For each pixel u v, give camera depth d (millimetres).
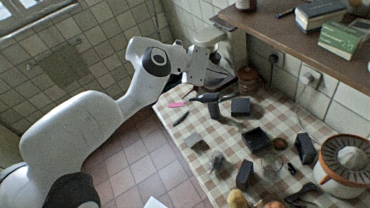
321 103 835
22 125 2034
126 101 600
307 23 540
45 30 1654
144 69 562
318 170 700
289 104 970
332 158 638
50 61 1743
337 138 669
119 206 1660
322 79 768
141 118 2206
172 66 660
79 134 366
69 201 317
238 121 984
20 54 1674
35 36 1648
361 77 436
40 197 321
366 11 532
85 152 384
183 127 1045
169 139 1943
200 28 1478
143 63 565
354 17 556
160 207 962
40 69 1807
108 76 2137
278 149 849
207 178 851
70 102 397
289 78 924
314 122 883
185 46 1997
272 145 865
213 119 1029
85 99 406
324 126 861
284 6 675
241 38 968
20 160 1889
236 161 864
